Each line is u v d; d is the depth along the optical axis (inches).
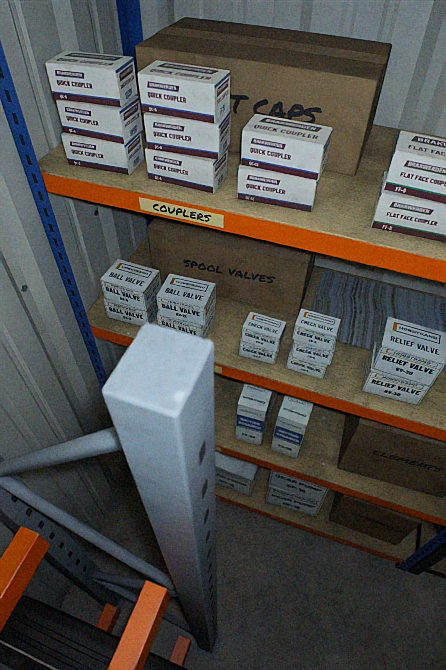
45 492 48.76
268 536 67.68
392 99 36.50
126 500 70.99
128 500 71.00
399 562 62.94
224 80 26.26
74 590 62.23
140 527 68.26
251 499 67.51
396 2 31.70
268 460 53.73
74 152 31.76
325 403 40.75
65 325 44.00
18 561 29.07
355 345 43.62
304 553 66.10
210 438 14.32
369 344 43.71
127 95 28.70
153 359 10.82
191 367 10.68
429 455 45.13
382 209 26.87
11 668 21.58
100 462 63.29
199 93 25.82
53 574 55.95
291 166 27.11
